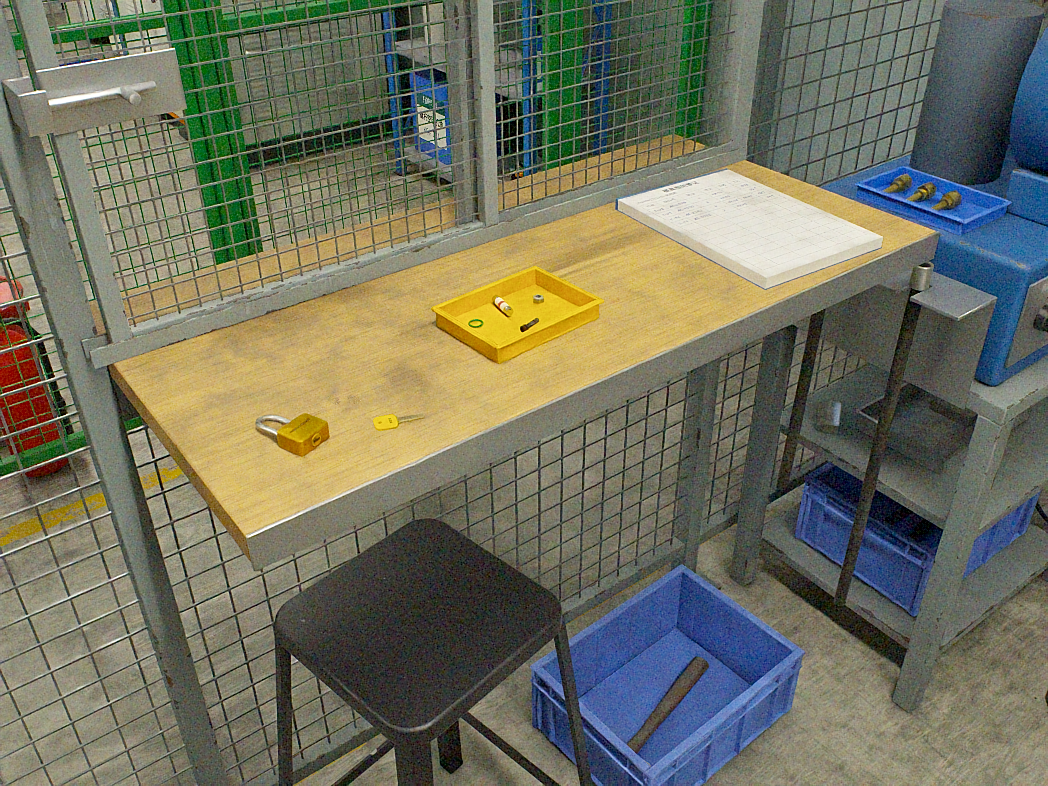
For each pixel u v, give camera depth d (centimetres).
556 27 270.9
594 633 180.4
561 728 175.5
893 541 186.5
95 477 246.2
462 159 126.7
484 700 187.8
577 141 294.5
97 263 100.2
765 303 115.6
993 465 152.7
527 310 114.0
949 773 173.8
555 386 101.0
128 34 469.6
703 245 125.6
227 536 227.4
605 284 120.0
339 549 223.5
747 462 197.0
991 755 176.8
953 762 175.7
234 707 186.9
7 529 230.1
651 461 249.9
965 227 147.2
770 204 136.3
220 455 91.6
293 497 86.4
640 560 201.1
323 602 120.9
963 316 136.3
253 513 84.7
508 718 184.3
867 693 188.5
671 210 134.8
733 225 130.5
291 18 224.4
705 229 129.5
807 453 252.2
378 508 90.1
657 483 242.5
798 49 301.0
